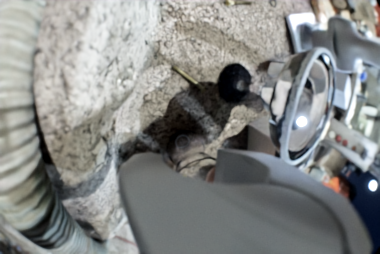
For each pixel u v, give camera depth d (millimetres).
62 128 55
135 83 128
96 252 94
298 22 157
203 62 175
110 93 91
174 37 145
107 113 98
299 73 57
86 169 84
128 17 66
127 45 87
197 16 142
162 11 114
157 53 142
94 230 145
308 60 52
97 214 122
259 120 242
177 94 187
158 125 199
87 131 76
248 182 71
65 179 71
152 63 145
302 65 56
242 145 269
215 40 164
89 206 104
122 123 142
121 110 128
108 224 152
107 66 72
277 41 184
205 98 200
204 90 182
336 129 1058
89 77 60
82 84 56
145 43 114
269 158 65
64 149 61
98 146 96
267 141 200
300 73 56
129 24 71
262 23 163
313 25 147
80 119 65
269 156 69
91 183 96
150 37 121
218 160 115
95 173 101
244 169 77
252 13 152
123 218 217
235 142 259
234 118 232
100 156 103
